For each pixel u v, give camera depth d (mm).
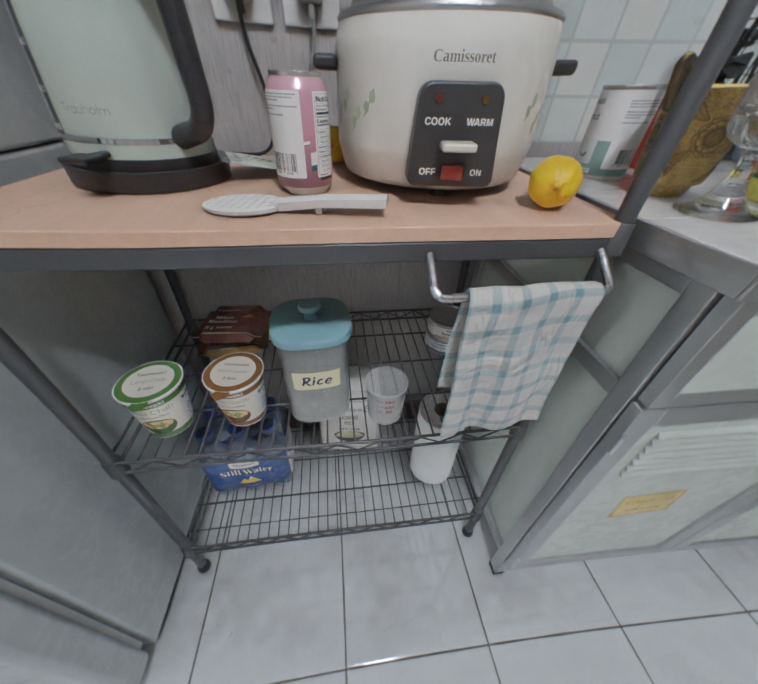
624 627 728
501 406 424
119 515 564
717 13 573
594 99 623
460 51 298
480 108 312
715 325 304
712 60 265
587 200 421
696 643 716
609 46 578
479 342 356
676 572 813
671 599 771
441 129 322
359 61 335
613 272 409
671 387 351
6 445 390
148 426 499
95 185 365
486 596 757
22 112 442
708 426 426
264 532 848
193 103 328
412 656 676
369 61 327
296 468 992
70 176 375
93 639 507
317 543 832
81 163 317
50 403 397
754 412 403
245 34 492
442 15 288
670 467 481
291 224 313
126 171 364
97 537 516
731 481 551
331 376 495
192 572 778
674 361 340
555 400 533
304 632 700
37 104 464
